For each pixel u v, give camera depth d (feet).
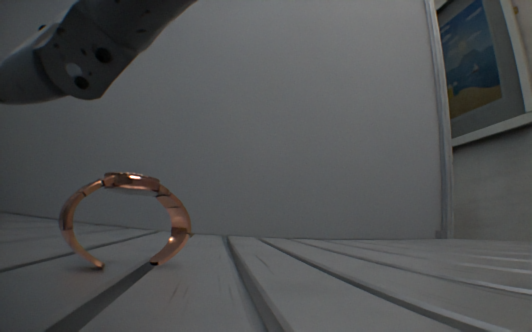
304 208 1.652
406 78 2.050
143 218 1.350
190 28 1.558
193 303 0.276
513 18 1.887
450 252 0.930
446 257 0.785
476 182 2.343
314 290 0.384
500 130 2.053
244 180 1.559
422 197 1.946
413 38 2.150
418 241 1.611
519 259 0.660
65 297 0.213
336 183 1.739
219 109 1.562
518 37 1.857
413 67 2.094
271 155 1.629
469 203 2.399
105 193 1.295
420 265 0.636
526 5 1.804
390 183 1.869
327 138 1.760
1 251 0.314
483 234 2.205
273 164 1.626
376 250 1.056
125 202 1.327
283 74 1.721
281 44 1.745
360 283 0.461
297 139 1.694
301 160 1.685
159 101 1.451
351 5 1.986
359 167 1.807
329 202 1.708
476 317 0.249
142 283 0.323
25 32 1.181
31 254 0.347
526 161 1.868
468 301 0.310
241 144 1.580
